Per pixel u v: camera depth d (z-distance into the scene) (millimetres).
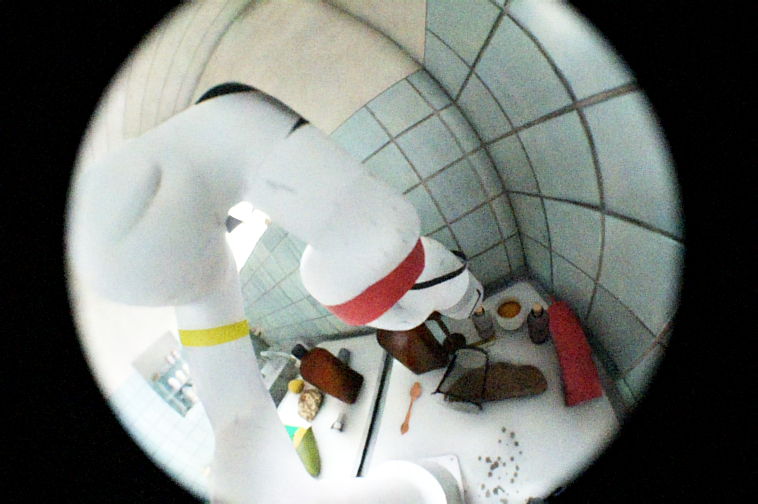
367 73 212
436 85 196
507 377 140
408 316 148
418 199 303
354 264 101
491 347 215
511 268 305
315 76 227
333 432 194
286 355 340
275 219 87
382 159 287
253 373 97
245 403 70
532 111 80
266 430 57
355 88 232
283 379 438
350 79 223
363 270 103
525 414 77
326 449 151
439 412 164
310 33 162
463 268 156
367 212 93
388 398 241
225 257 74
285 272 496
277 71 224
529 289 247
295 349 255
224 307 97
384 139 269
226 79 234
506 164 194
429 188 289
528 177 156
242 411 62
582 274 99
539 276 237
